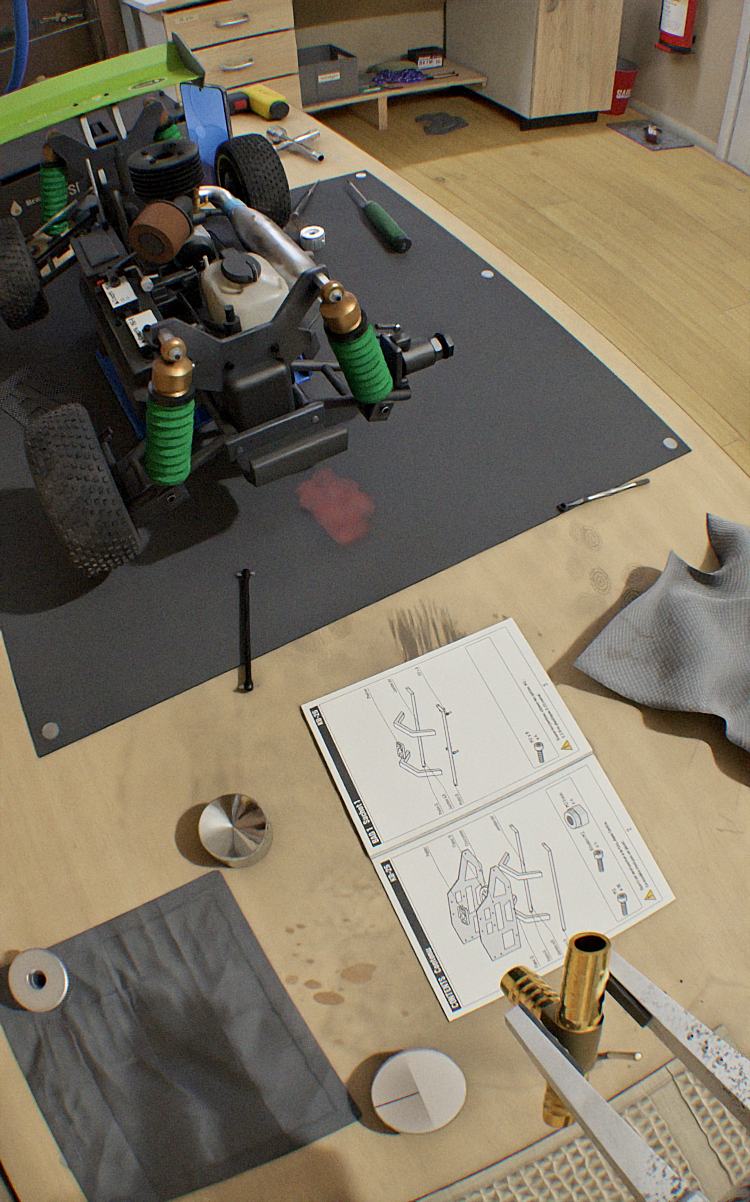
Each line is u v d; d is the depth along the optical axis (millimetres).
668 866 396
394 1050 352
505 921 387
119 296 515
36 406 632
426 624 495
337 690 473
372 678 473
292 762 448
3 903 402
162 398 401
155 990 373
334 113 2904
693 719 445
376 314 672
